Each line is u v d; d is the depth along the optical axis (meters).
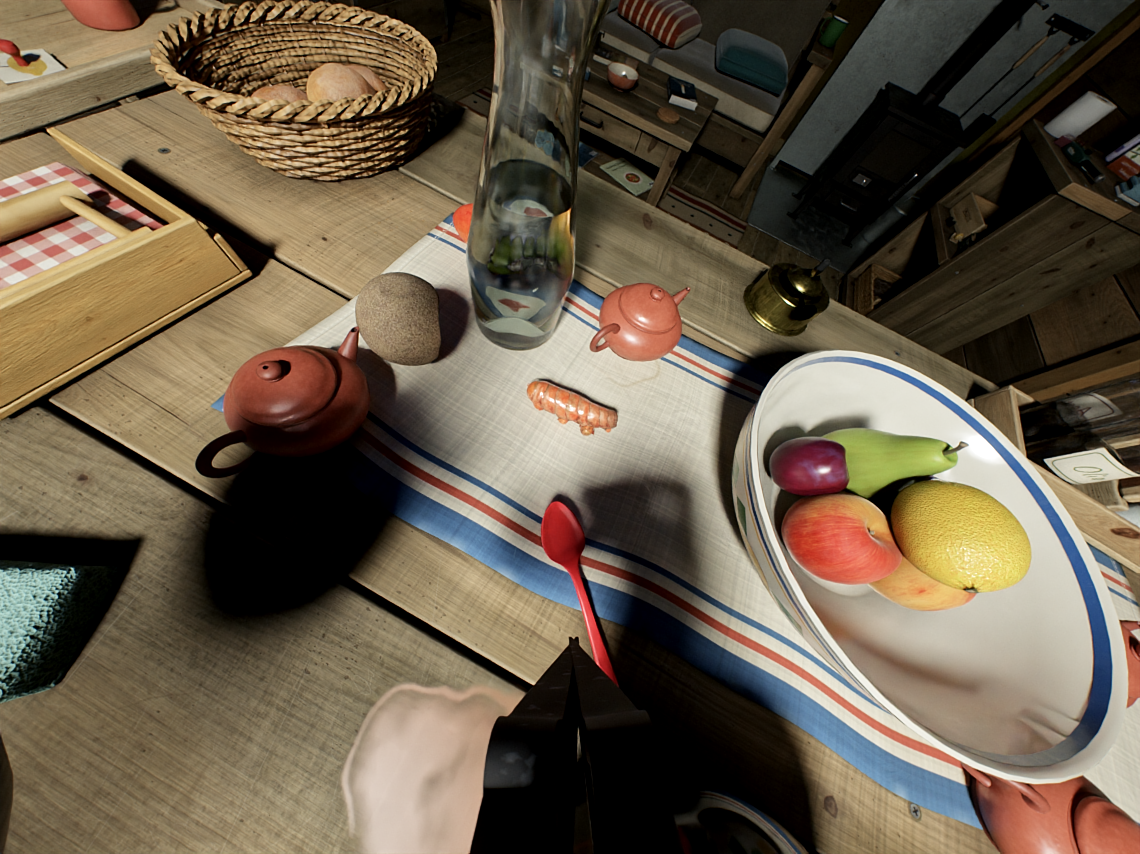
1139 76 1.365
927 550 0.203
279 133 0.306
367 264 0.332
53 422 0.224
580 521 0.265
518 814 0.078
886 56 1.760
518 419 0.292
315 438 0.215
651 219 0.462
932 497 0.213
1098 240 1.025
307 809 0.175
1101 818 0.197
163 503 0.218
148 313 0.249
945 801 0.233
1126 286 1.074
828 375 0.298
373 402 0.273
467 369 0.303
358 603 0.216
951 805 0.233
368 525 0.236
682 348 0.367
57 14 0.408
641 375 0.341
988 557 0.185
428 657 0.211
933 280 1.282
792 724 0.236
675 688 0.231
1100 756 0.178
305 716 0.189
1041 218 1.041
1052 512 0.256
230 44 0.343
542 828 0.075
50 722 0.170
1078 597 0.234
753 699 0.236
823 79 2.031
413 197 0.386
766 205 2.075
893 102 1.563
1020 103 1.792
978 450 0.286
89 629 0.186
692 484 0.299
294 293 0.302
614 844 0.071
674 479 0.298
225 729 0.181
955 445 0.295
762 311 0.407
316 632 0.205
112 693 0.178
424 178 0.404
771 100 1.724
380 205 0.370
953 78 1.547
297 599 0.210
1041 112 1.721
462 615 0.224
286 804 0.174
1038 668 0.223
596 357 0.339
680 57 1.721
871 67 1.808
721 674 0.239
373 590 0.221
